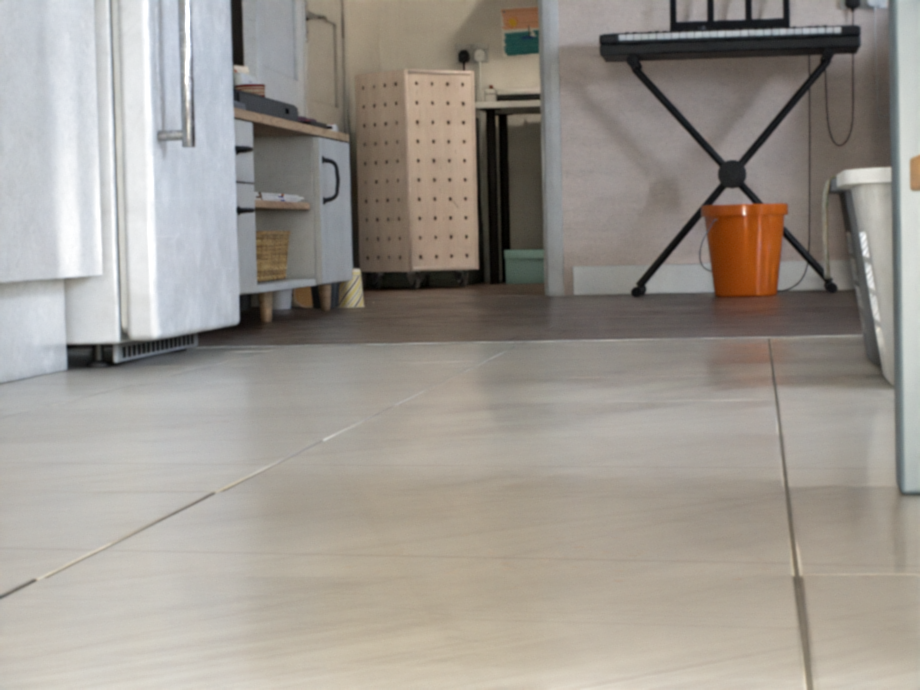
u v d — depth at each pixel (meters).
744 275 6.689
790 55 7.114
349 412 2.600
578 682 1.002
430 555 1.416
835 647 1.068
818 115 7.212
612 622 1.153
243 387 3.091
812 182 7.225
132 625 1.179
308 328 5.108
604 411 2.524
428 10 9.821
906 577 1.275
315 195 5.963
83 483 1.890
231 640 1.128
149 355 3.860
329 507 1.678
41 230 3.309
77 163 3.490
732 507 1.620
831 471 1.841
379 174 8.852
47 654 1.102
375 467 1.969
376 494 1.755
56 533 1.567
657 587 1.262
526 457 2.023
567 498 1.699
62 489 1.847
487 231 9.836
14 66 3.200
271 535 1.530
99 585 1.319
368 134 8.900
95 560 1.431
